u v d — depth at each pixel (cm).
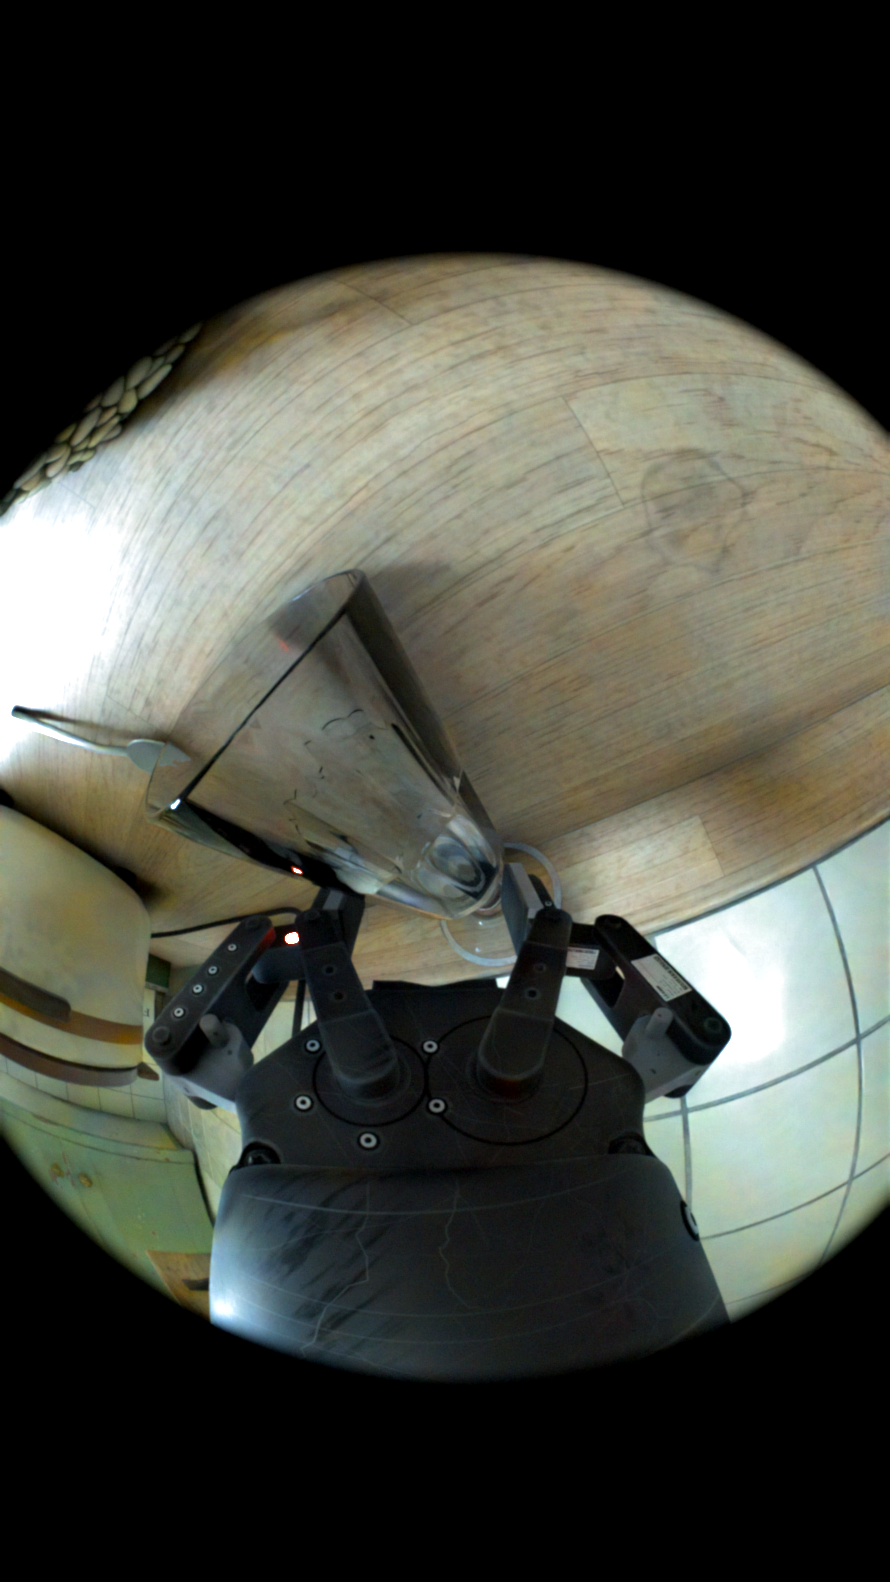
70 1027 9.1
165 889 24.4
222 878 23.2
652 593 9.4
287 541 6.9
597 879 20.2
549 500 6.9
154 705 10.1
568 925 10.4
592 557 8.5
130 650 7.8
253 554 6.9
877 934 9.6
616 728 15.0
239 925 9.1
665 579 8.9
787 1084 9.6
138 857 19.3
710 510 6.4
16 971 6.3
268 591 8.1
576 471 6.1
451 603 9.6
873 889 10.7
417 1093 5.2
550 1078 5.6
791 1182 5.4
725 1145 9.8
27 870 9.6
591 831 21.6
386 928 27.8
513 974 7.7
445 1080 5.5
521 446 5.5
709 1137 10.7
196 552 6.2
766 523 6.1
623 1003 8.7
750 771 16.9
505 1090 5.0
